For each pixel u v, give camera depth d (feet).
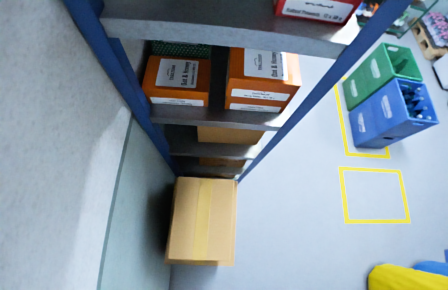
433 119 5.045
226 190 2.592
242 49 1.742
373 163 6.705
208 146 3.214
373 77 6.048
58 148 0.989
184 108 2.077
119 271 1.850
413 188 6.557
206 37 1.080
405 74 5.952
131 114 1.920
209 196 2.544
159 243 3.593
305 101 1.624
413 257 5.774
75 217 1.163
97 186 1.404
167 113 2.039
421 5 7.605
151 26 1.014
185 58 1.970
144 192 2.532
